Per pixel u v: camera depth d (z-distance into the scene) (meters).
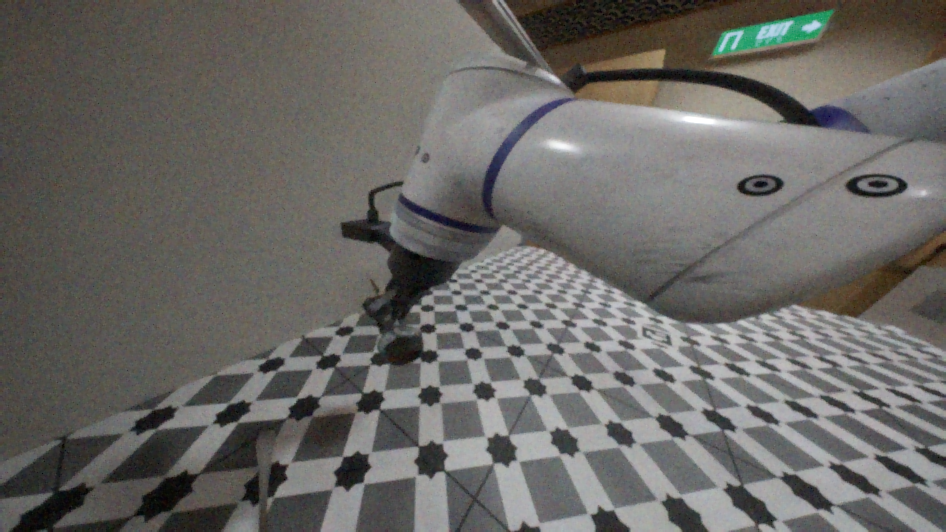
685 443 0.339
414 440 0.316
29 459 0.266
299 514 0.240
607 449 0.323
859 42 1.021
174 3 0.240
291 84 0.334
